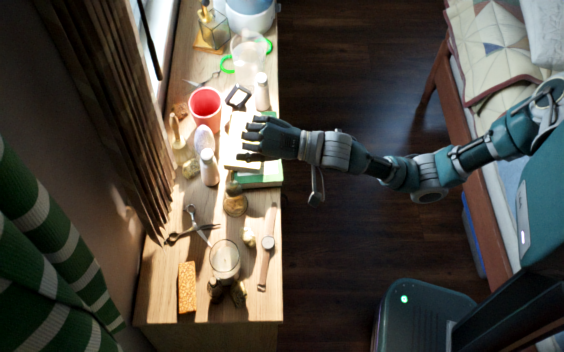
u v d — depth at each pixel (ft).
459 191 6.919
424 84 8.061
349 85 7.992
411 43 8.604
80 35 1.996
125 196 3.337
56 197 2.251
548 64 4.845
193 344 4.036
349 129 7.476
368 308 5.927
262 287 3.566
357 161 3.057
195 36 5.035
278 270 3.643
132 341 3.514
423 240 6.467
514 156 2.979
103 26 2.119
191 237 3.768
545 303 3.202
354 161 3.055
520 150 2.935
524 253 2.607
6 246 1.215
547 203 2.438
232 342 4.022
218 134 4.340
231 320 3.425
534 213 2.557
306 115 7.602
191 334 3.775
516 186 4.982
